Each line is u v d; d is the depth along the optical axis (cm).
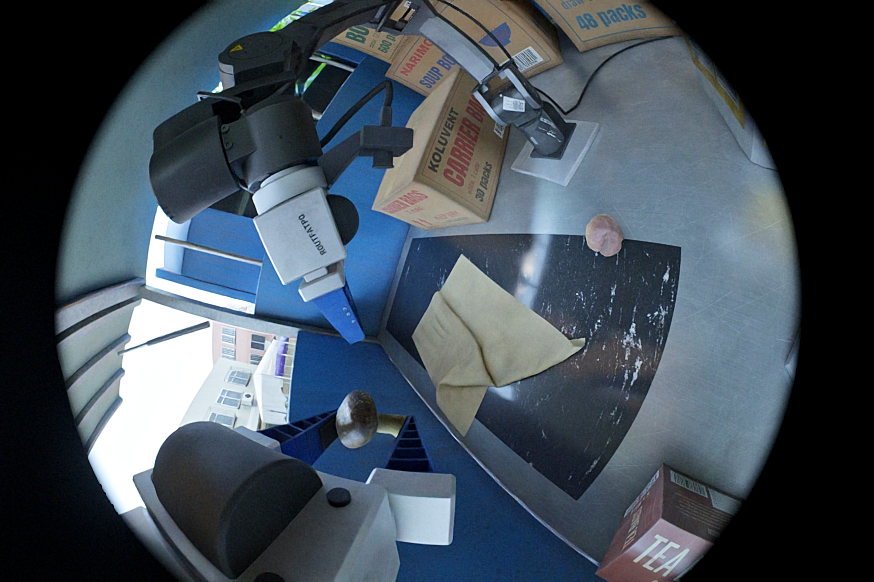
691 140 8.2
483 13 18.8
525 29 20.2
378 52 40.7
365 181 69.4
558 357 25.4
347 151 11.2
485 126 39.0
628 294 19.4
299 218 10.5
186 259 47.8
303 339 60.1
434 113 35.4
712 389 7.6
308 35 6.7
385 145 11.6
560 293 28.2
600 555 8.4
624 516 9.2
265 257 58.8
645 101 12.7
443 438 37.2
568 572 8.0
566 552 11.5
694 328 11.3
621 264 20.6
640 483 10.8
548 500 19.6
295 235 10.9
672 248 14.3
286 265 11.4
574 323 25.5
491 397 34.5
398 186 40.5
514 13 16.1
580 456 19.0
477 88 22.9
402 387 53.7
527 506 21.6
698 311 11.1
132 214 18.7
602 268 23.0
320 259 12.1
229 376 909.3
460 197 40.1
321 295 13.1
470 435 36.0
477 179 41.3
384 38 33.8
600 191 23.7
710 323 9.5
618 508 11.2
